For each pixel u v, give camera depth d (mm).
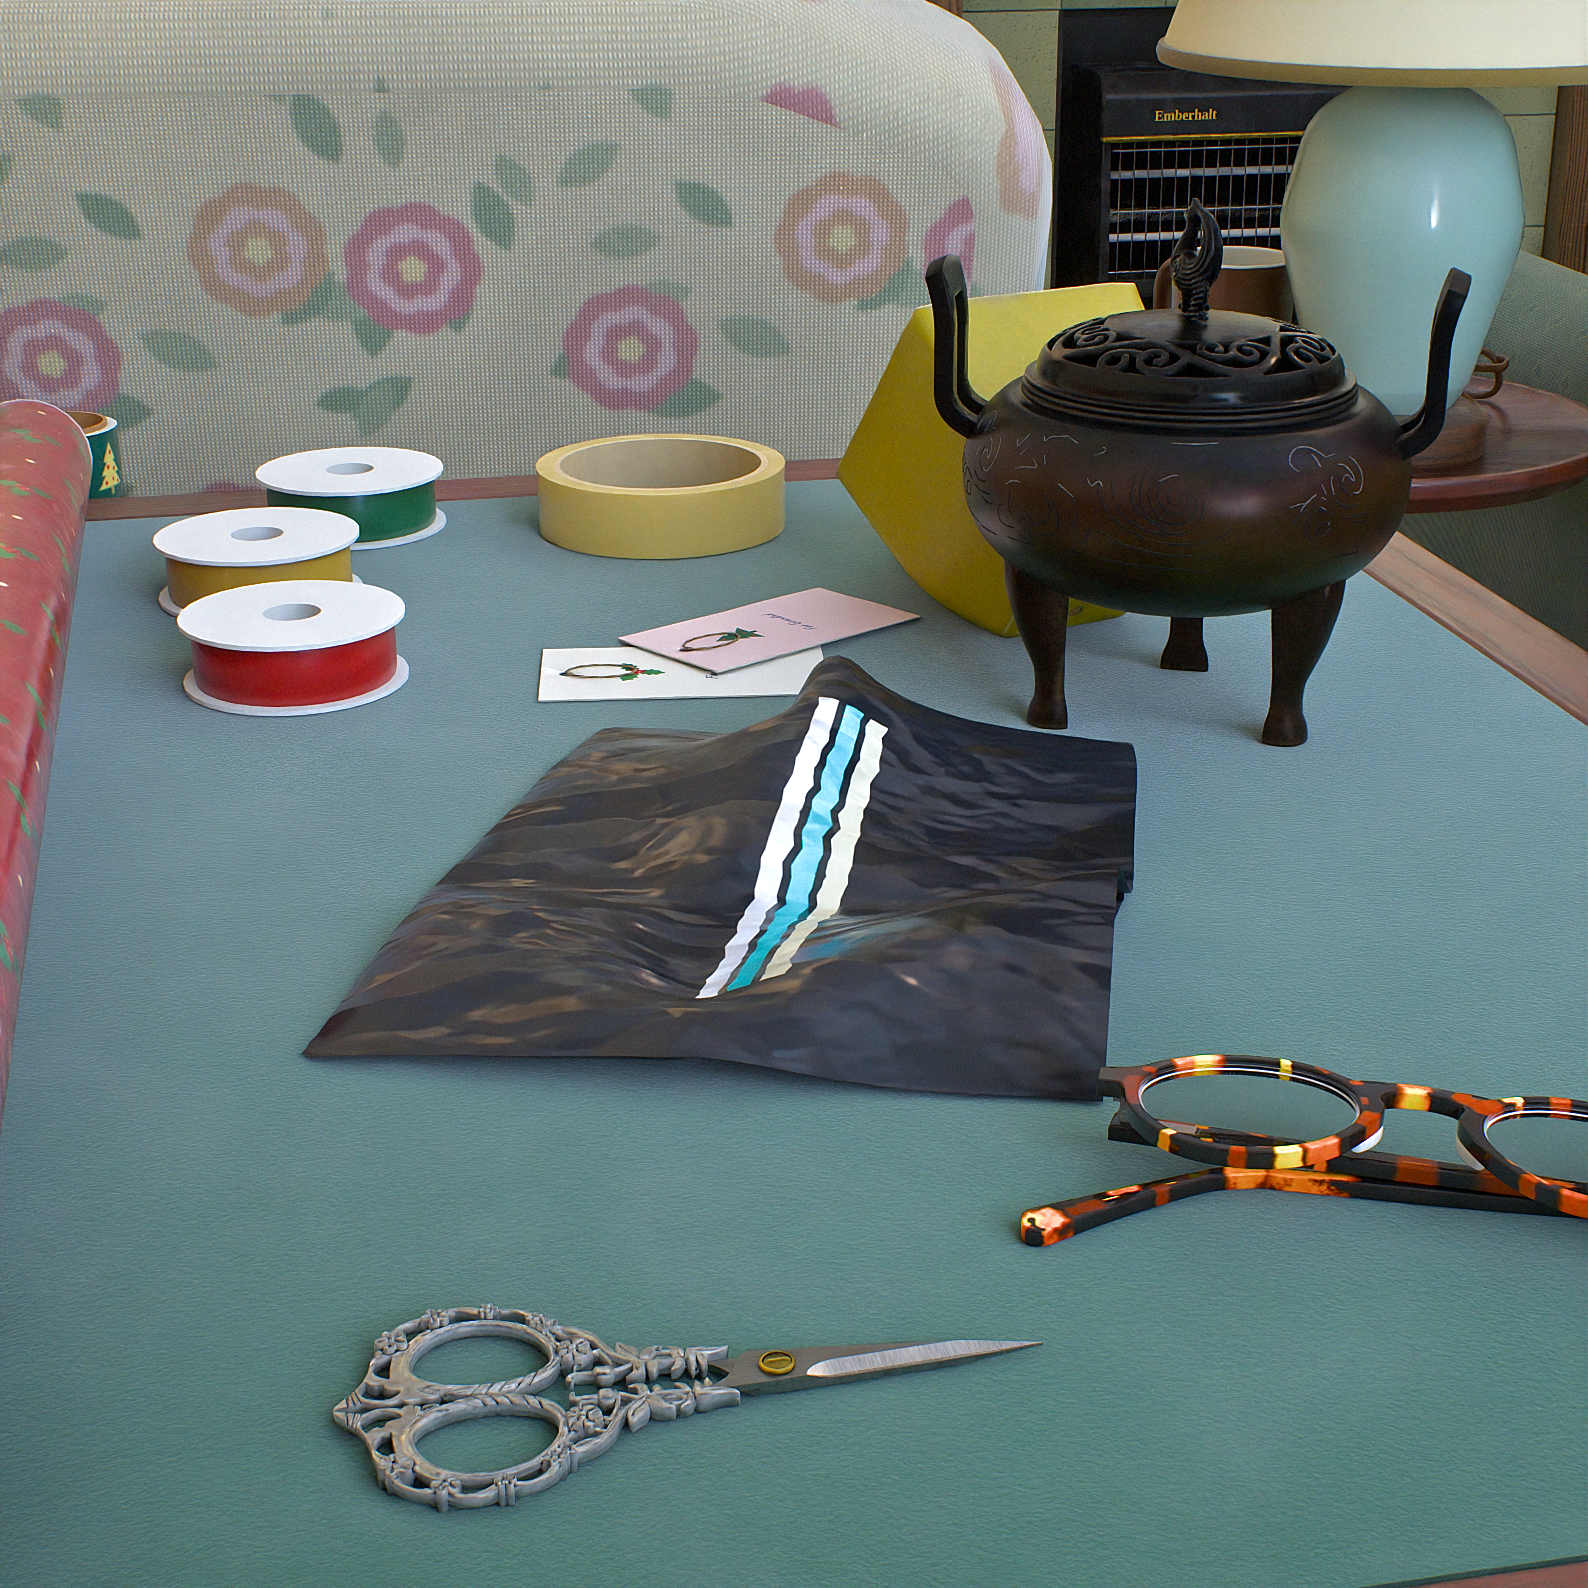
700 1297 476
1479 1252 489
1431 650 830
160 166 1152
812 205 1191
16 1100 549
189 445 1225
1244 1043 571
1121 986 598
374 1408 440
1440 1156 523
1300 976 603
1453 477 1536
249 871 665
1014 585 744
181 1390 449
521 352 1216
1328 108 1548
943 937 575
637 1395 441
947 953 570
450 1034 561
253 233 1172
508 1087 553
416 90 1145
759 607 872
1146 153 3715
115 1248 493
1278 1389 448
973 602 841
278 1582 401
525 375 1222
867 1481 424
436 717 775
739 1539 410
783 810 660
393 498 948
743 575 913
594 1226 500
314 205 1168
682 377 1230
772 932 614
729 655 819
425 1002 573
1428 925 630
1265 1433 436
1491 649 829
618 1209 506
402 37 1140
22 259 1168
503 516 989
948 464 823
